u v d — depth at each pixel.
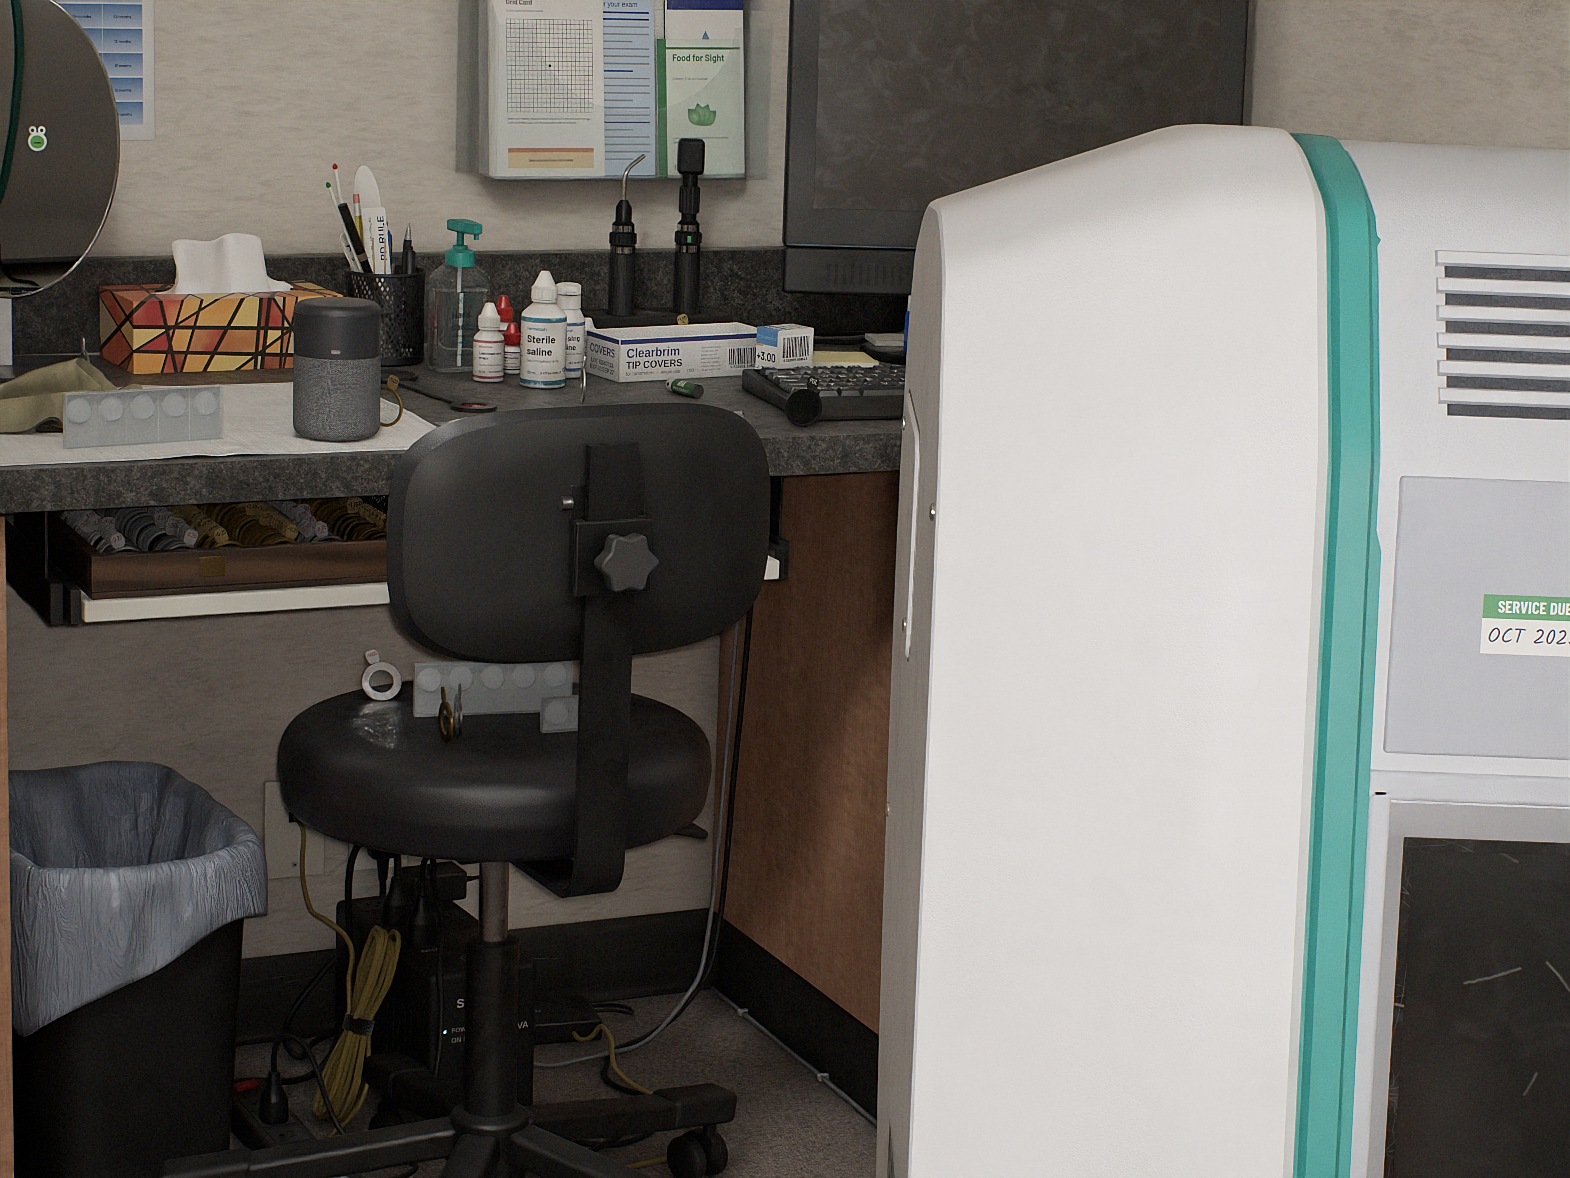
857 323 3.793
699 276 3.589
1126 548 1.084
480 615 2.745
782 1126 3.496
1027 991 1.104
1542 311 1.085
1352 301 1.087
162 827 3.326
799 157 3.564
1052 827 1.098
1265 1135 1.084
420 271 3.451
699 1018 3.811
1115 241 1.105
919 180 3.579
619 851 2.839
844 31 3.549
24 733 3.493
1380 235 1.099
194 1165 3.065
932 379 1.168
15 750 3.493
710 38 3.619
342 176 3.510
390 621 3.645
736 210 3.717
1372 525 1.079
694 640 2.854
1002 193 1.167
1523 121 3.216
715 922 3.903
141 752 3.554
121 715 3.535
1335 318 1.088
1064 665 1.094
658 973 3.885
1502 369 1.079
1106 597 1.087
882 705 3.441
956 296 1.119
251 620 3.575
